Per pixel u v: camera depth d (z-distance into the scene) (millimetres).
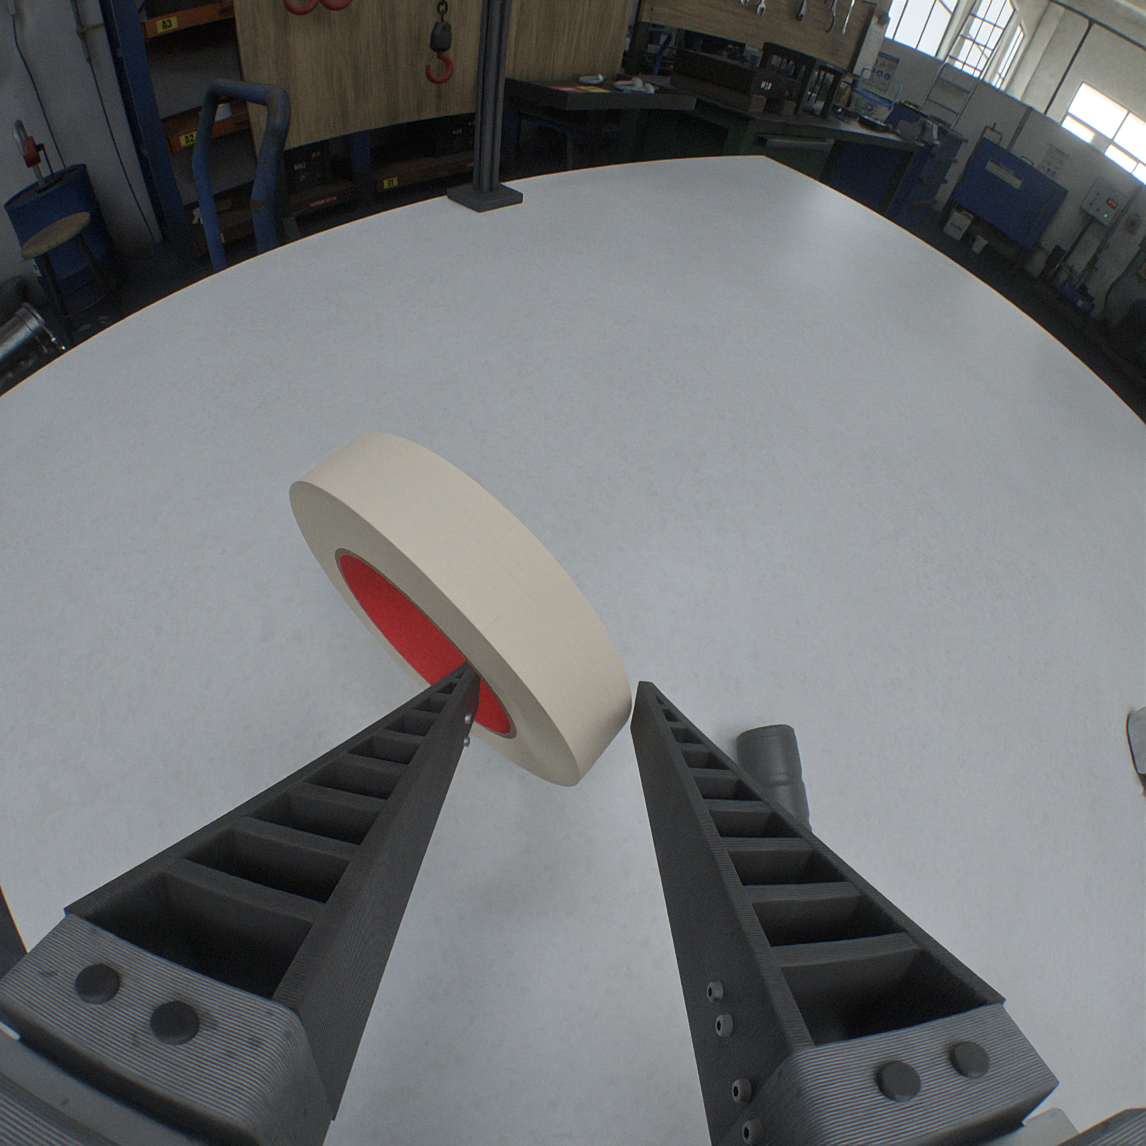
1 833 142
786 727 199
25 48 754
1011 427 412
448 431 296
